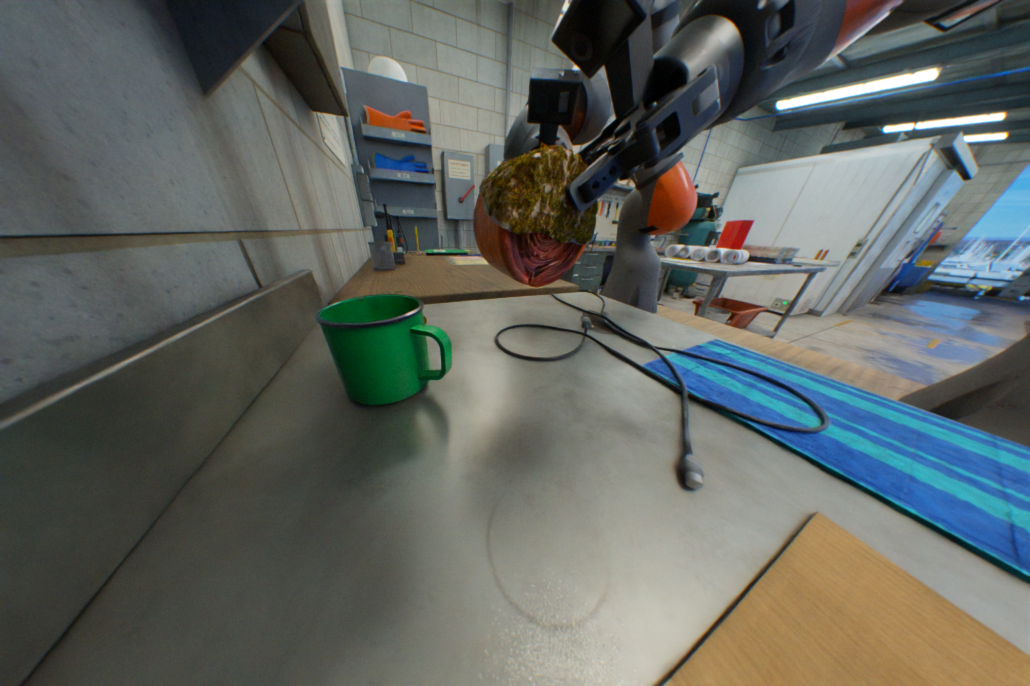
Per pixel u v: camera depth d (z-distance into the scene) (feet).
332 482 0.455
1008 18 5.841
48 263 0.340
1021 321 12.503
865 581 0.323
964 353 7.976
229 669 0.250
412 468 0.492
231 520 0.385
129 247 0.452
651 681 0.254
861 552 0.355
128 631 0.269
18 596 0.237
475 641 0.280
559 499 0.444
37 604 0.247
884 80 7.546
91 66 0.426
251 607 0.295
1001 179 15.082
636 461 0.524
